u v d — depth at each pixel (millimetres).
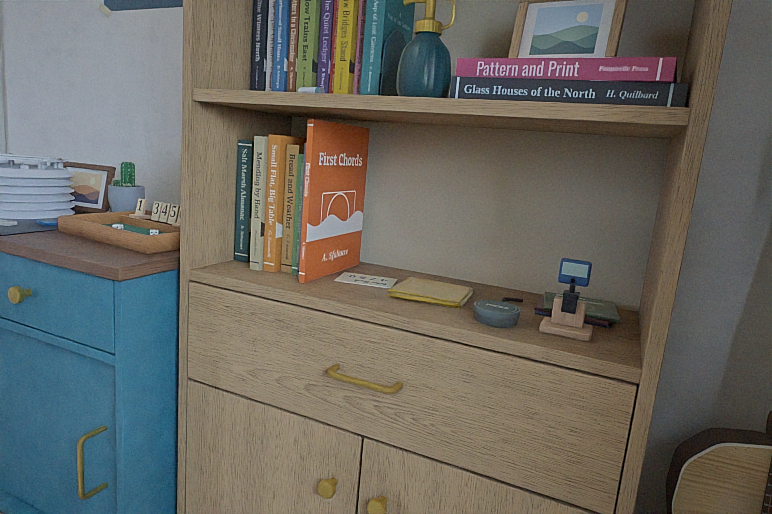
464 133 1010
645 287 844
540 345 711
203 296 944
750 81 835
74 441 1042
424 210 1065
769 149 837
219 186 992
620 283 930
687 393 934
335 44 943
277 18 963
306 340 862
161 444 1028
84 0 1423
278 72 978
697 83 589
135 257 946
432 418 784
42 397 1067
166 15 1312
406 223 1086
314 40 947
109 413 985
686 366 929
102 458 1012
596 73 665
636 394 676
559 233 962
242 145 1009
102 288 908
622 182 906
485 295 945
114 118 1436
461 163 1020
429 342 770
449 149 1027
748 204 858
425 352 775
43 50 1518
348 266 1068
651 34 859
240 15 973
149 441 998
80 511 1066
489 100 691
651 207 893
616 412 673
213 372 959
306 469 899
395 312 802
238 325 919
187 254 946
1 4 1568
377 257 1125
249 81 1022
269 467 933
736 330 889
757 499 754
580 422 694
